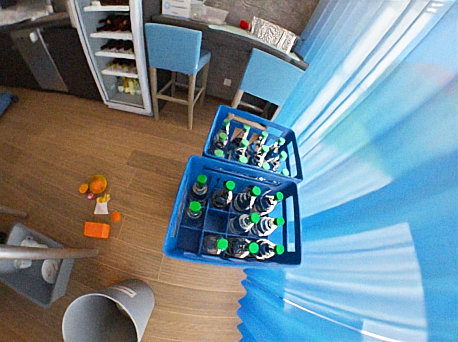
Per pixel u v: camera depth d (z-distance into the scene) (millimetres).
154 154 1118
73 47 630
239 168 457
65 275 457
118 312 496
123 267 657
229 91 1608
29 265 380
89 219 711
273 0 752
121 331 389
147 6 523
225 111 623
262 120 639
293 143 639
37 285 353
